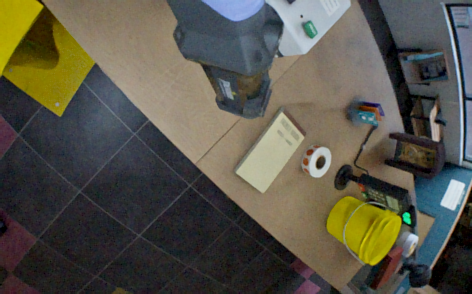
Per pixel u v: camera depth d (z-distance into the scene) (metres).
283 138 0.566
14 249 1.137
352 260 0.878
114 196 1.374
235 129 0.527
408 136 0.740
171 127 0.472
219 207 1.673
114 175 1.355
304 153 0.619
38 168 1.167
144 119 1.372
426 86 2.224
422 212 2.342
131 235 1.455
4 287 1.097
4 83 1.015
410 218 0.740
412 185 1.003
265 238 1.911
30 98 1.095
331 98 0.628
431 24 1.663
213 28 0.109
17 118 1.079
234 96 0.223
